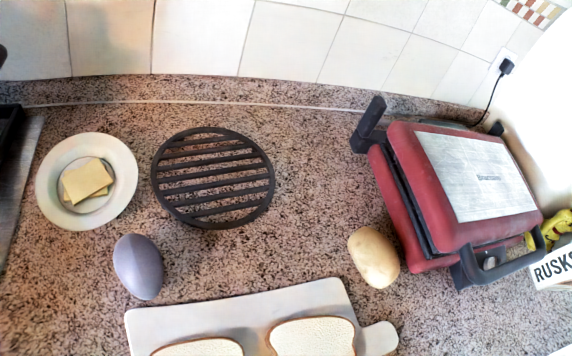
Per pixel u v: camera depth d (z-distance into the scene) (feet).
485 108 2.598
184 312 1.071
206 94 1.804
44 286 0.936
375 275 1.273
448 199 1.320
